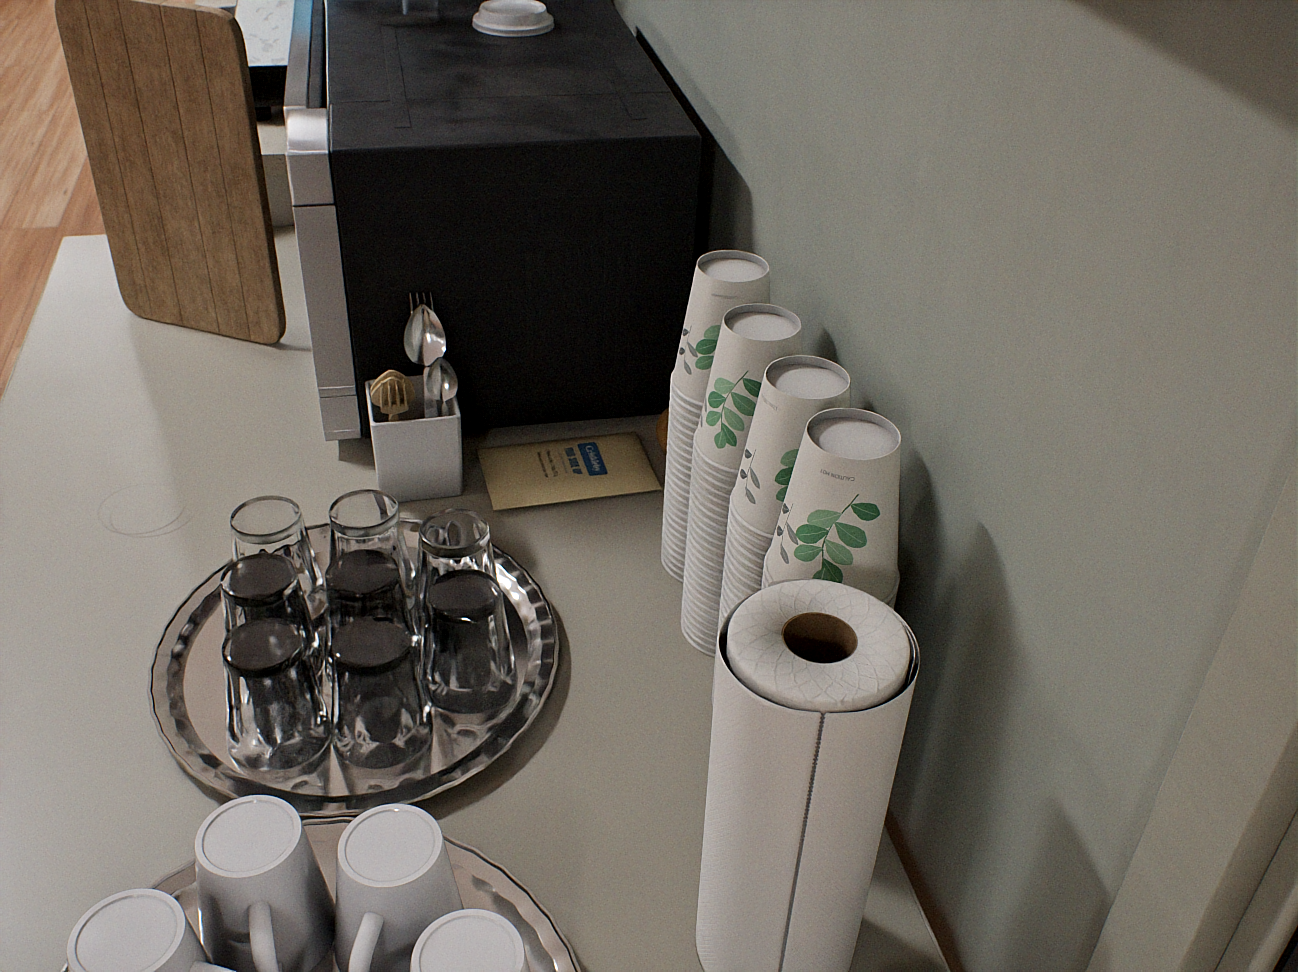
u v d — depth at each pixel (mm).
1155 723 618
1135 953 633
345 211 1153
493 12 1418
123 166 1400
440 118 1193
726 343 928
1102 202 621
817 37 988
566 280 1240
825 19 968
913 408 872
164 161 1378
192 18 1268
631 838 920
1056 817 725
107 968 709
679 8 1407
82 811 921
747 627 693
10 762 955
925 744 906
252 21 1877
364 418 1284
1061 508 687
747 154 1203
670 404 1083
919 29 806
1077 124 636
